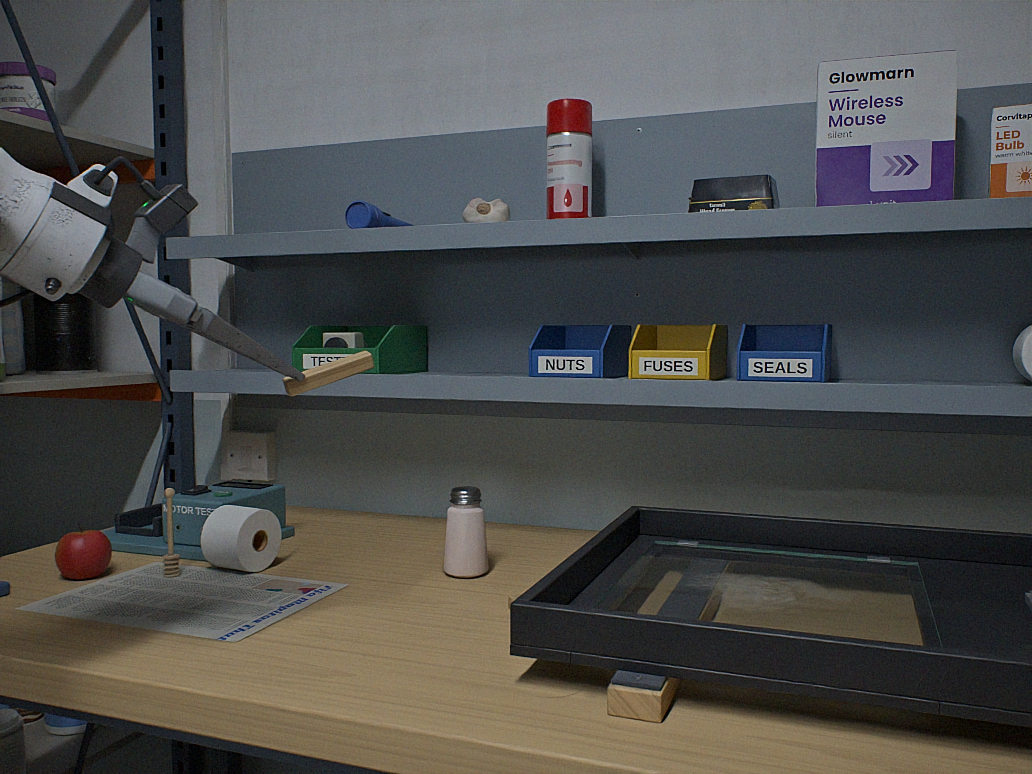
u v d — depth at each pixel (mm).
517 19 1353
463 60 1389
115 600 994
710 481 1295
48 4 1681
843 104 1078
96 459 1713
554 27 1333
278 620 925
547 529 1352
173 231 1552
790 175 1214
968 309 1148
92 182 741
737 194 1125
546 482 1386
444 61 1400
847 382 1125
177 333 1565
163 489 1660
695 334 1265
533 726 679
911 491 1199
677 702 722
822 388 1052
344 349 1292
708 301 1265
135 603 983
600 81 1314
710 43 1254
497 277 1378
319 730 705
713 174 1251
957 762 622
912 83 1054
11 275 689
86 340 1563
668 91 1279
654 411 1304
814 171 1203
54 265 685
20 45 1279
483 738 659
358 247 1263
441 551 1217
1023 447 1148
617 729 673
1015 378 1134
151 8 1537
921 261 1164
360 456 1503
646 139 1281
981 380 1148
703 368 1109
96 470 1715
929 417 1173
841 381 1147
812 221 1044
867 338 1193
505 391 1197
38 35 1695
